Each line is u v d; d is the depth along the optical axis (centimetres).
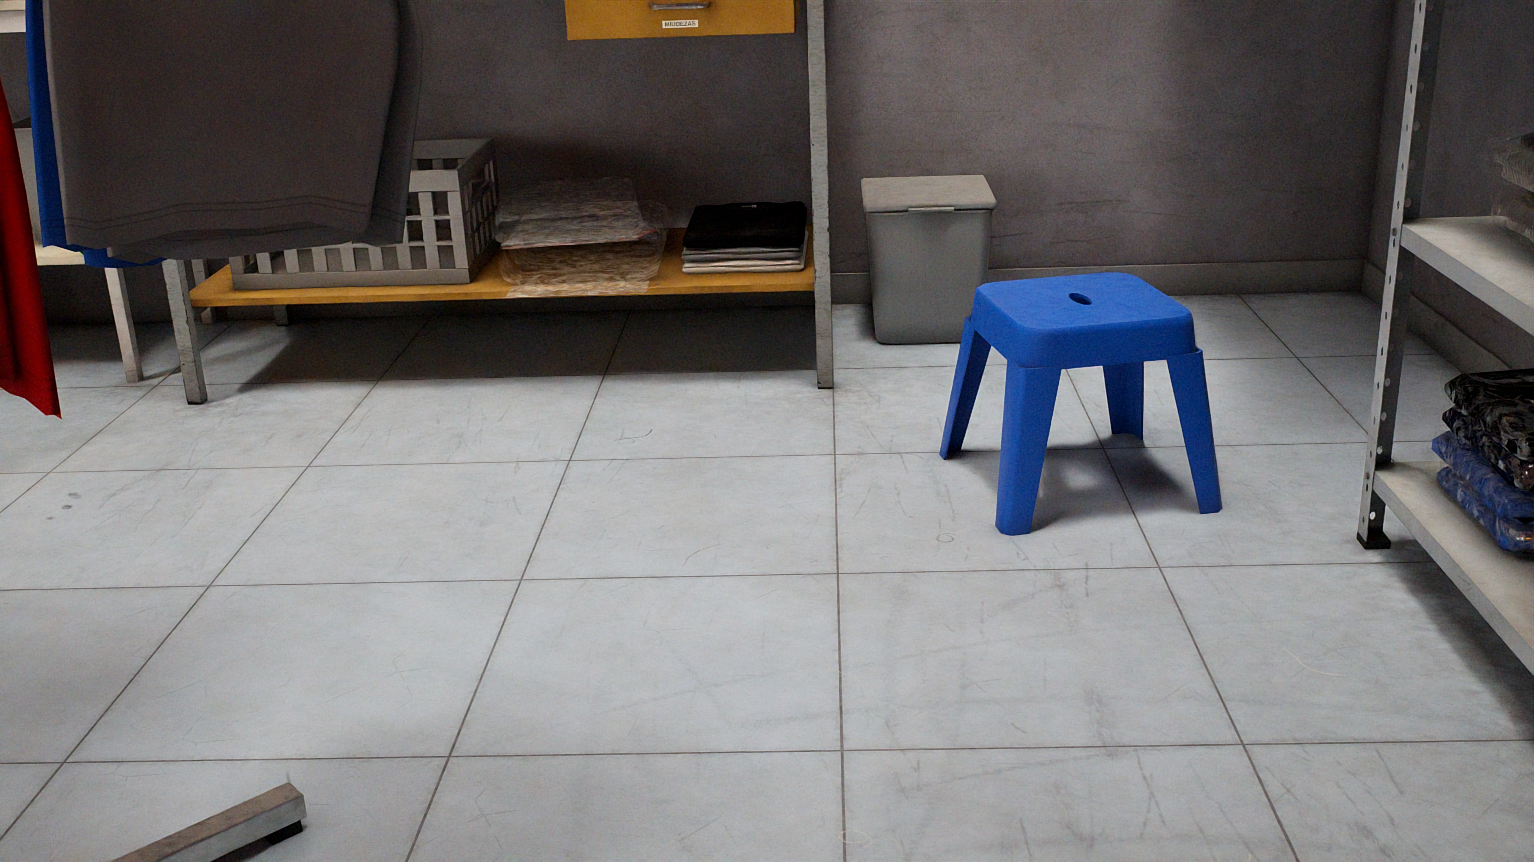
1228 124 325.4
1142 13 317.8
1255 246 334.7
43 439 277.4
